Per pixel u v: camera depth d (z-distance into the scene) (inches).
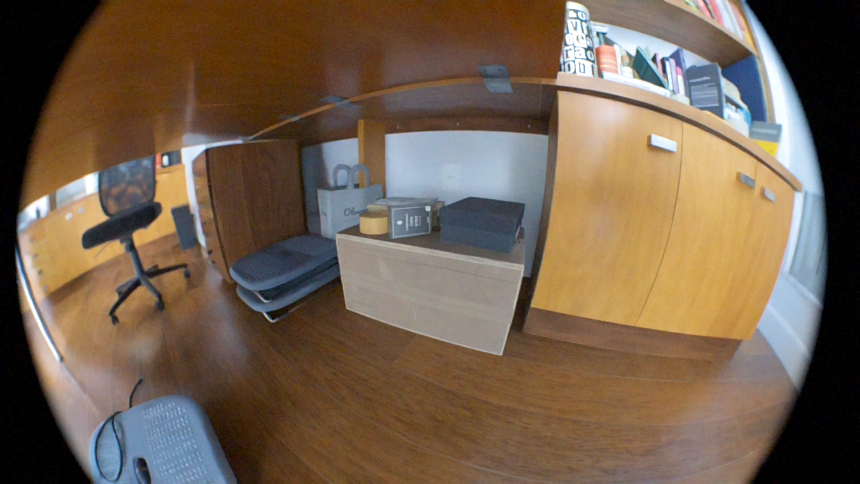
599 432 11.82
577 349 22.11
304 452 11.78
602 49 12.48
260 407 14.61
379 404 17.34
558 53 9.94
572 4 10.19
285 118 28.67
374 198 43.58
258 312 27.91
